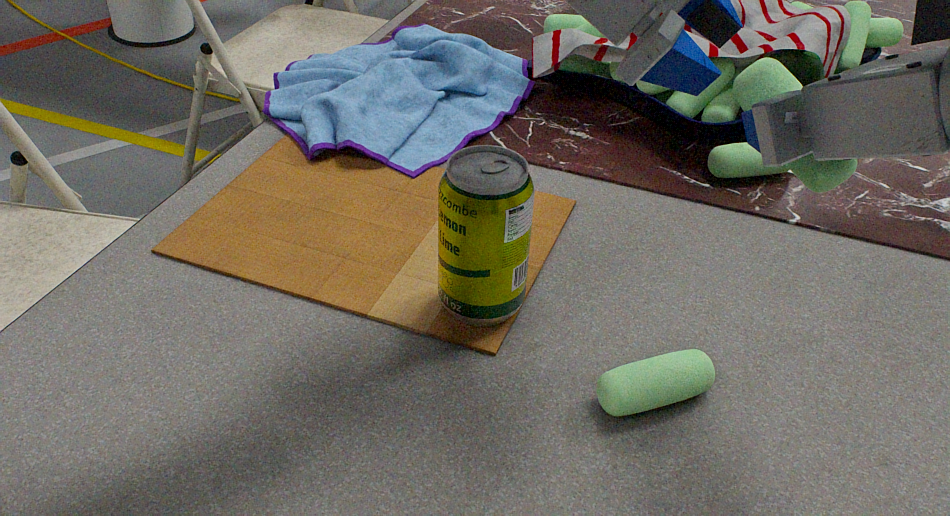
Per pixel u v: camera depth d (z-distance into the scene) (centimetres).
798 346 59.8
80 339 57.9
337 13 181.6
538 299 63.0
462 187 52.8
